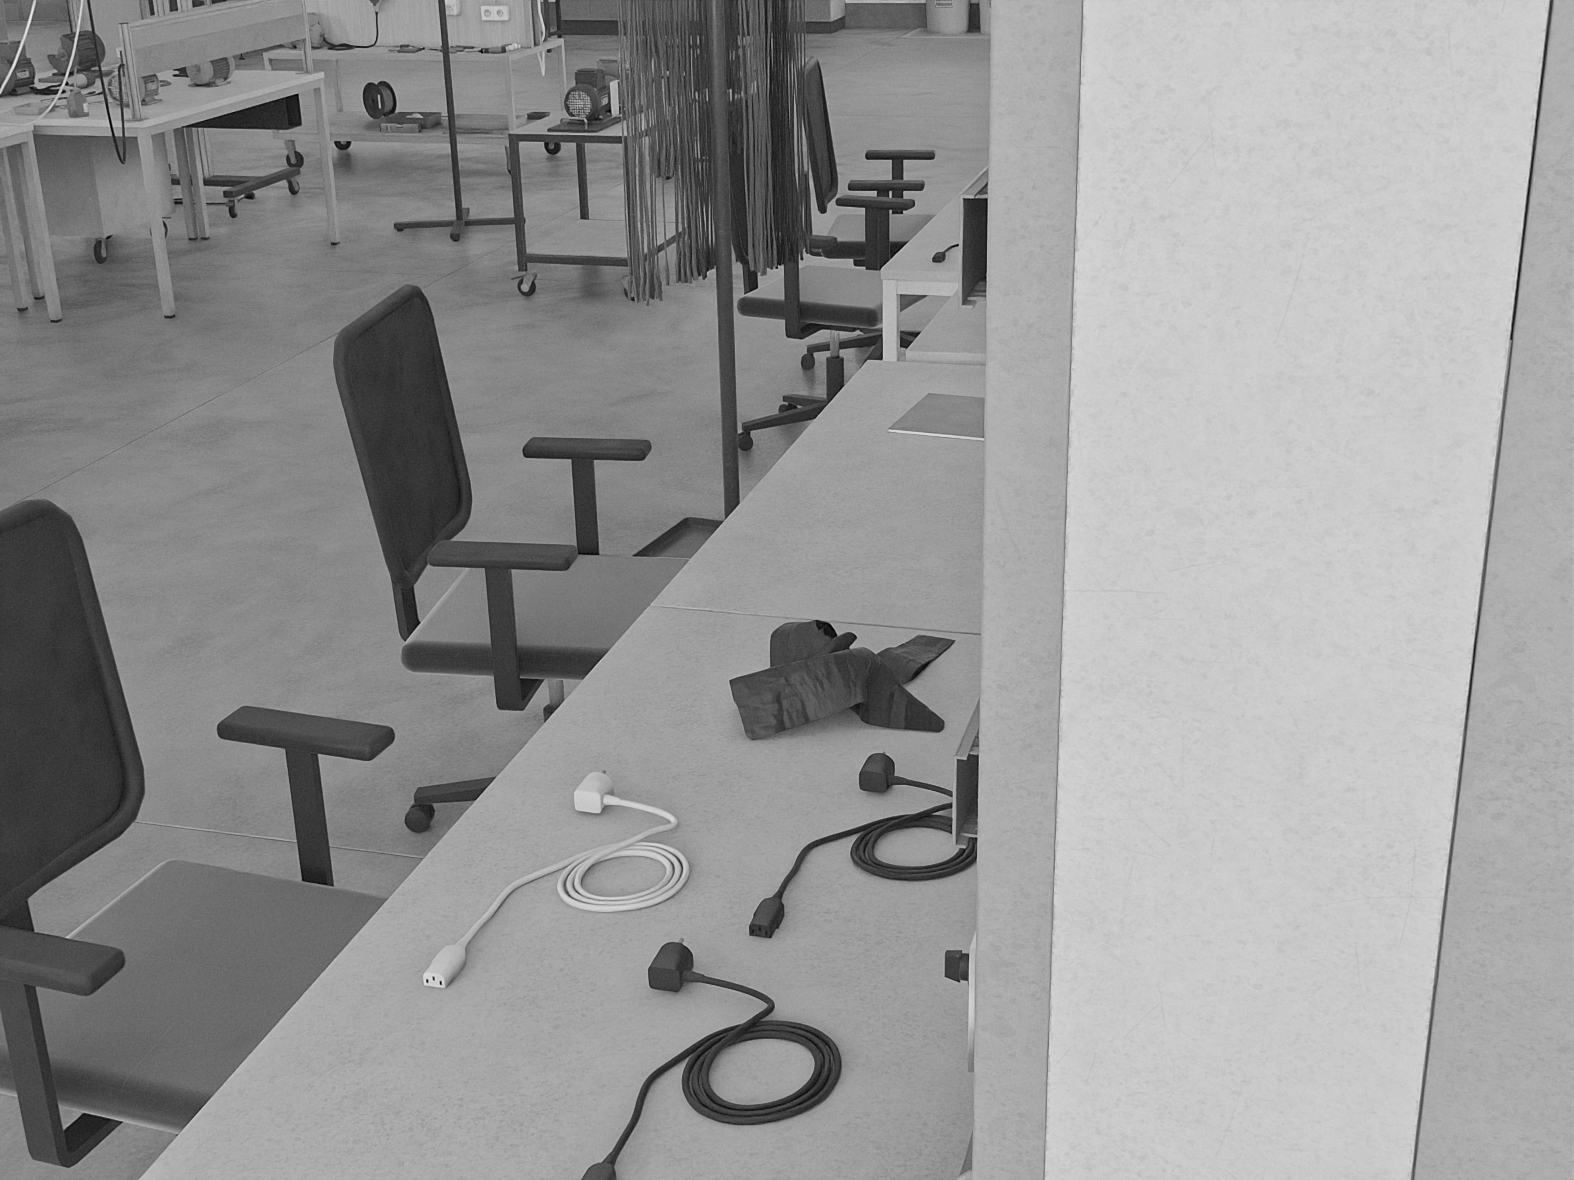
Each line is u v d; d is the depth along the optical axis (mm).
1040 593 1190
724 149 4379
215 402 6514
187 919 2554
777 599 2809
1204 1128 1297
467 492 3716
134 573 5066
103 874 3632
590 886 2077
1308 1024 1248
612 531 5275
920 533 3046
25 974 2087
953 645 2643
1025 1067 1318
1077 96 1078
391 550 3337
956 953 1439
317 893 2607
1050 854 1254
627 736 2409
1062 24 1066
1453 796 1166
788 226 4592
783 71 4437
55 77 8447
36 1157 2233
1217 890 1231
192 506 5544
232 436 6156
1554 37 1003
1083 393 1137
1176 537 1154
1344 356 1089
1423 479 1102
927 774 2297
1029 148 1095
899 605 2778
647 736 2407
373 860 3657
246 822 3806
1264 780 1195
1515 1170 1247
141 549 5230
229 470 5839
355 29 10567
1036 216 1107
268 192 10069
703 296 7744
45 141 8369
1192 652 1177
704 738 2399
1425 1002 1220
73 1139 2269
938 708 2462
